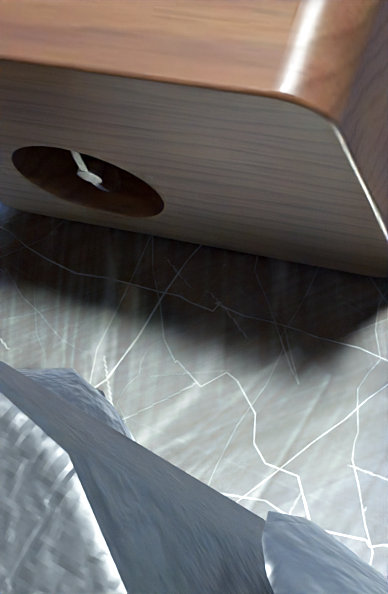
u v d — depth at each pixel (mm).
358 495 260
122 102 248
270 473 267
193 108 241
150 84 237
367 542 254
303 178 254
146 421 280
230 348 287
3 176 304
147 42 238
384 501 258
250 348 286
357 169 244
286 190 262
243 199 273
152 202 300
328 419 272
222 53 232
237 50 232
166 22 237
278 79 228
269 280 296
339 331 284
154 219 299
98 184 294
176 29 236
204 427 276
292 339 285
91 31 242
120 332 295
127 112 251
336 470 264
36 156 302
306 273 295
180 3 238
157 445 276
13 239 318
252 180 262
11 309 305
